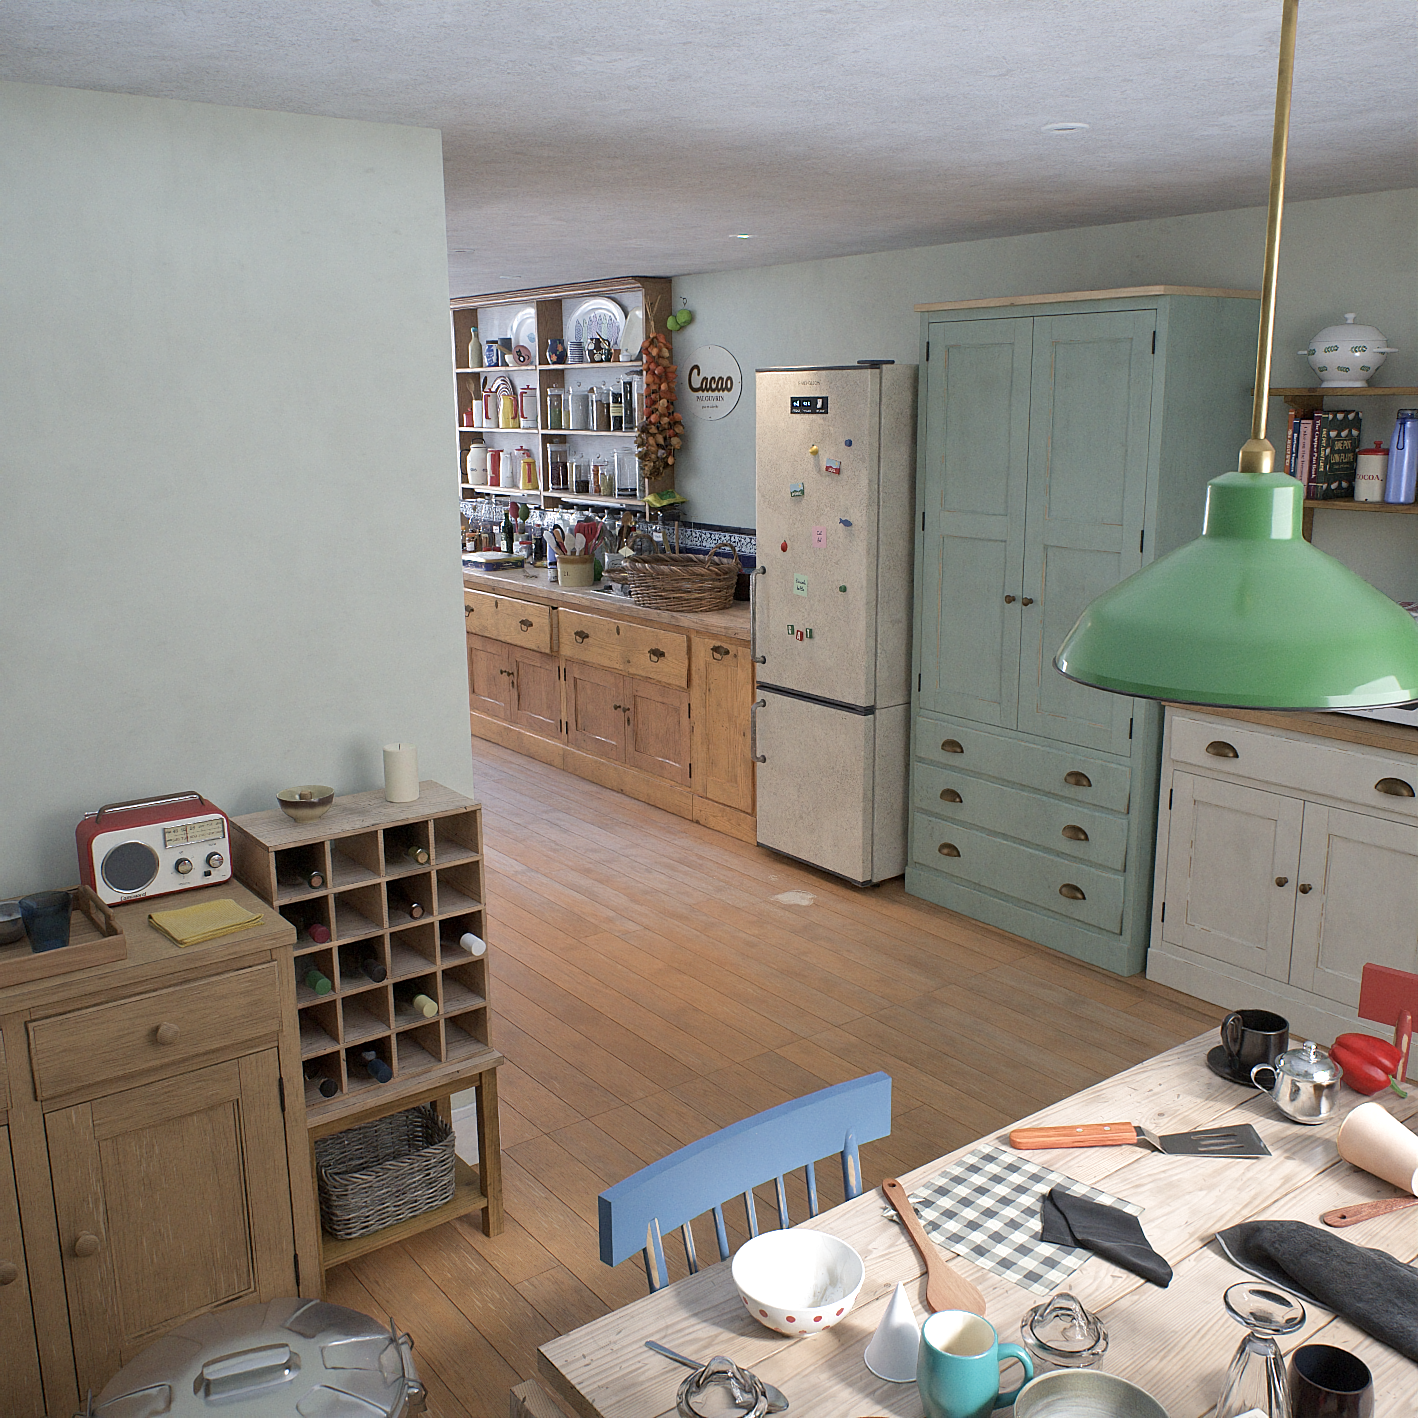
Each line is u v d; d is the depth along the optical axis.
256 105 2.576
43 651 2.544
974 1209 1.783
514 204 3.959
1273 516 1.306
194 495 2.658
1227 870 4.028
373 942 2.791
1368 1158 1.816
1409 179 3.653
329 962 2.700
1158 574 1.340
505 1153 3.338
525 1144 3.377
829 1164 3.276
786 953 4.508
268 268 2.669
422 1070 2.845
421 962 2.841
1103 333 4.047
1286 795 3.833
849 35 2.112
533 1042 3.908
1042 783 4.451
